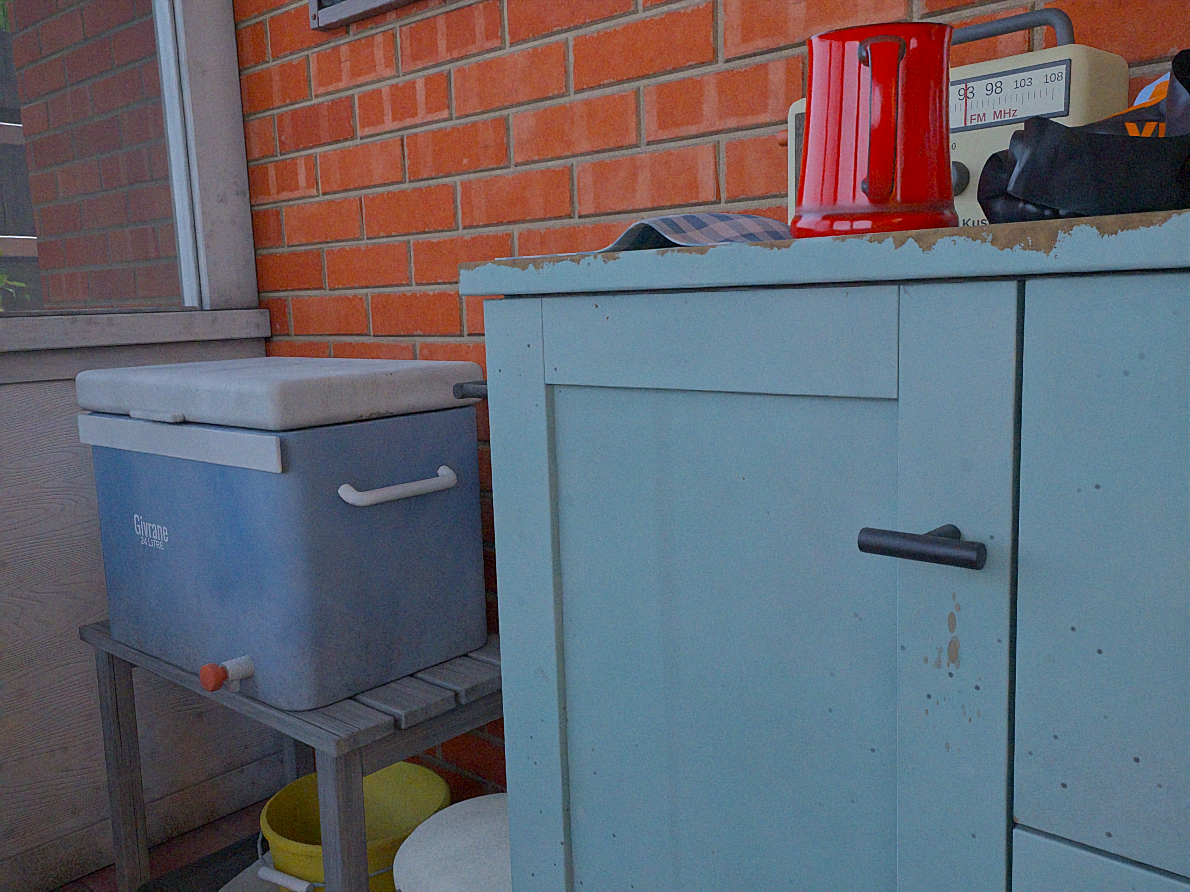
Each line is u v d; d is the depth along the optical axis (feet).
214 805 5.669
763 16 3.393
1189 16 2.610
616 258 1.958
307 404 3.582
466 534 4.189
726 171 3.562
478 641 4.281
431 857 3.108
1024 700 1.584
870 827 1.825
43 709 5.004
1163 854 1.482
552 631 2.268
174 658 4.211
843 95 1.836
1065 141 1.392
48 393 4.913
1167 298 1.385
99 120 5.124
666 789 2.137
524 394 2.230
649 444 2.048
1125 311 1.421
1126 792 1.503
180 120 5.345
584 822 2.316
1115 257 1.384
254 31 5.361
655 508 2.059
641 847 2.207
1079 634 1.517
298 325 5.452
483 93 4.305
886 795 1.795
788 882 1.960
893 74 1.692
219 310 5.513
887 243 1.593
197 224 5.420
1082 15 2.768
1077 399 1.476
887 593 1.743
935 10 3.020
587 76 3.920
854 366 1.701
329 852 3.644
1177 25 2.629
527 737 2.369
